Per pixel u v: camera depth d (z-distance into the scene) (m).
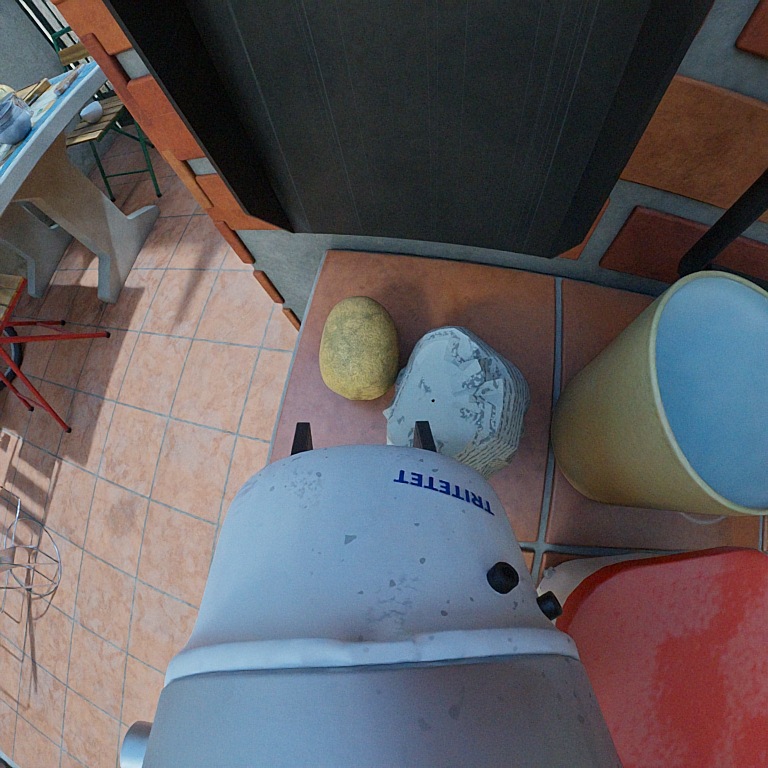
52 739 0.773
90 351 1.268
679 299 0.105
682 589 0.091
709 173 0.112
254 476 0.083
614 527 0.164
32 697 0.828
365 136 0.114
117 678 0.858
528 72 0.079
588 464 0.136
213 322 1.231
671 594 0.091
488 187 0.127
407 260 0.222
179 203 1.470
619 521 0.164
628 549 0.160
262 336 1.191
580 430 0.137
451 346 0.143
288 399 0.201
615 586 0.093
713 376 0.129
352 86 0.094
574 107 0.086
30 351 1.325
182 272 1.326
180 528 1.016
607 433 0.113
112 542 1.015
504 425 0.133
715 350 0.122
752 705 0.072
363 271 0.222
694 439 0.144
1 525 1.065
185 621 0.920
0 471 1.145
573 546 0.166
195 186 0.185
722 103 0.084
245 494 0.077
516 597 0.056
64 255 1.499
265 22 0.074
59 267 1.475
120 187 1.606
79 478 1.099
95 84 0.767
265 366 1.156
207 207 0.205
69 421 1.178
